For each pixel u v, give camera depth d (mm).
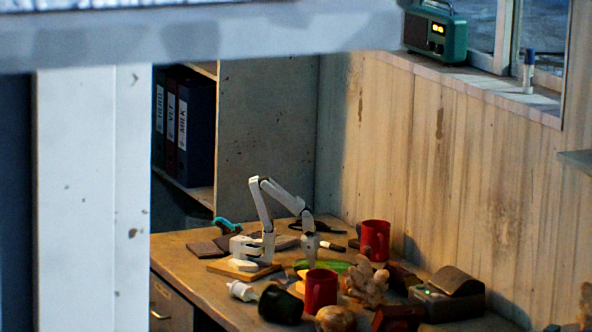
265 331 3633
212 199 4625
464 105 3880
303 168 4620
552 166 3568
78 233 1109
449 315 3737
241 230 4317
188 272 4012
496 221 3795
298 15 466
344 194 4490
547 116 3561
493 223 3808
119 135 1125
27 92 1083
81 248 1113
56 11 440
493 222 3808
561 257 3567
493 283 3830
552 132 3557
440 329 3694
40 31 427
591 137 3429
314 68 4553
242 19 457
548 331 3248
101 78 1088
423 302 3742
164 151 4897
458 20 3992
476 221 3876
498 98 3733
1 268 1106
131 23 441
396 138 4196
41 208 1090
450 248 3996
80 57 435
